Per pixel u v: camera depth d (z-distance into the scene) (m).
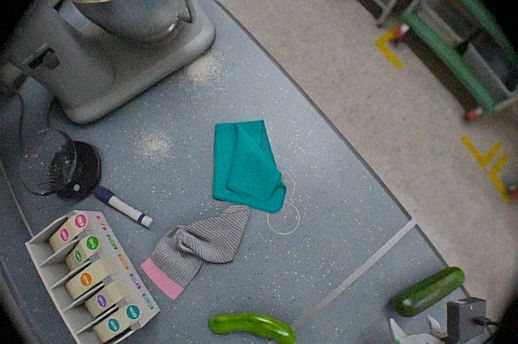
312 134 0.475
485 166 1.390
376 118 1.438
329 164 0.465
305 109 0.483
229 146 0.465
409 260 0.436
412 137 1.419
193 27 0.474
